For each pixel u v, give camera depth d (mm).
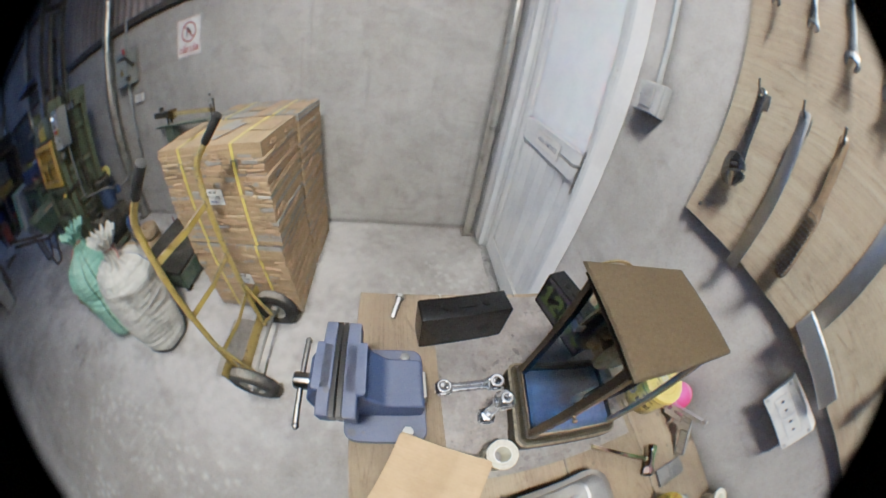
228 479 541
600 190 779
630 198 647
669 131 492
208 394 819
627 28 555
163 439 507
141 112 1116
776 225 221
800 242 157
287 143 1032
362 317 508
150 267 764
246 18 1031
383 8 1196
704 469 226
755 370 220
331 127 1620
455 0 1208
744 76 239
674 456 278
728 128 312
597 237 789
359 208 2042
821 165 112
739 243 289
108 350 628
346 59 1362
